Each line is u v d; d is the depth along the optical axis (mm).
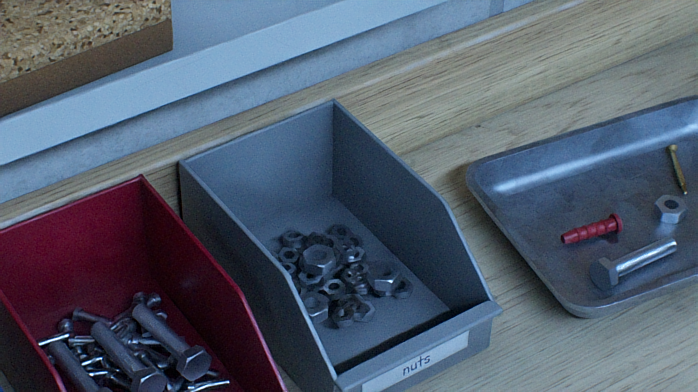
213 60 680
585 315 852
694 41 1070
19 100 656
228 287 777
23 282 829
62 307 857
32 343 740
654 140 975
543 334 854
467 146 978
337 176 919
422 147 976
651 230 915
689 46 1066
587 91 1024
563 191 940
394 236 886
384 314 858
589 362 838
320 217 918
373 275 851
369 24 724
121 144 856
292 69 900
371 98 920
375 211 894
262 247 793
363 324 851
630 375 831
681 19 1056
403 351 791
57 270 838
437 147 977
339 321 838
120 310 856
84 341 824
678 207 919
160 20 681
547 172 948
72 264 842
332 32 713
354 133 880
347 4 708
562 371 833
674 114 977
